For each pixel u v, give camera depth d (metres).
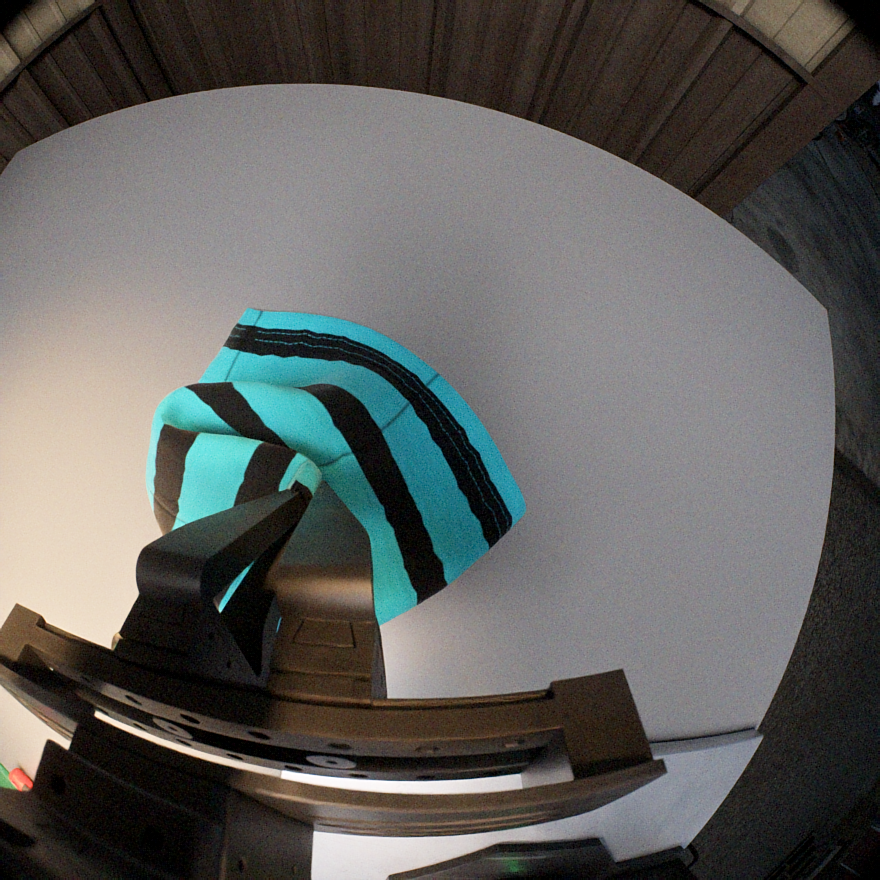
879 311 1.293
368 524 0.187
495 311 0.209
